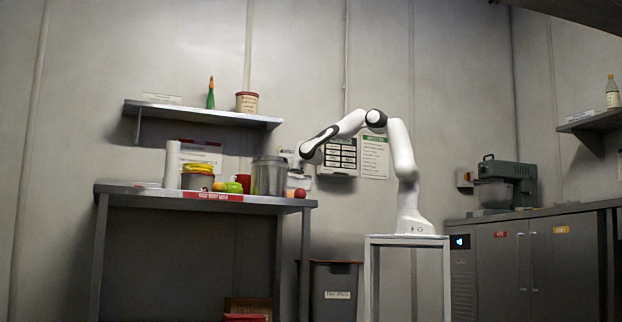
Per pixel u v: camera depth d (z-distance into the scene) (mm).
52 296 2845
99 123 3078
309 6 3663
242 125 3293
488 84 4060
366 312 2527
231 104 3359
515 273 3024
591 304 2494
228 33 3434
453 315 3528
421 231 2667
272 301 2999
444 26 4016
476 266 3360
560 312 2679
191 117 3152
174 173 2647
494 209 3430
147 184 3083
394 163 2759
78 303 2883
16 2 3031
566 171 3575
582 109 3486
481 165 3639
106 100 3113
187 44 3331
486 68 4080
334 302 2948
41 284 2837
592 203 2557
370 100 3697
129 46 3210
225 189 2729
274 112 3446
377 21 3826
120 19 3220
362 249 3487
